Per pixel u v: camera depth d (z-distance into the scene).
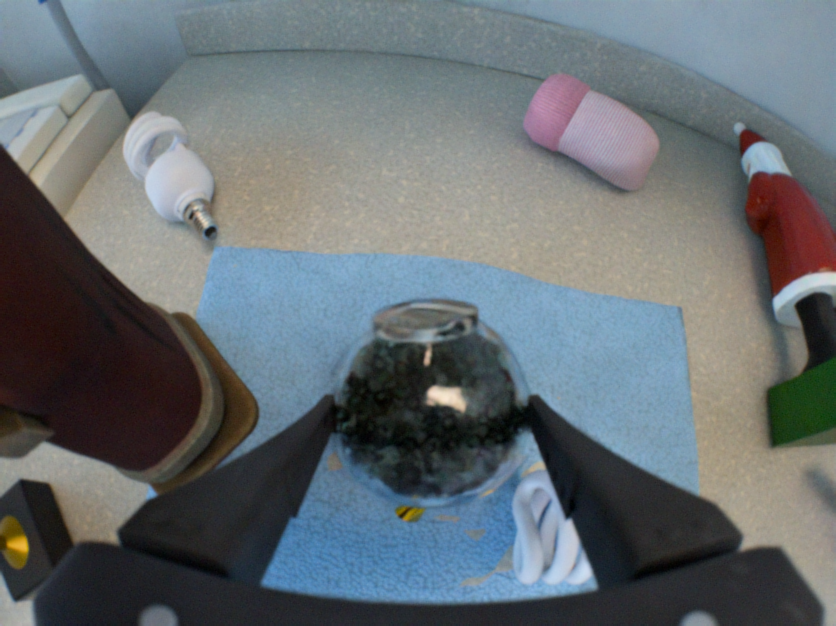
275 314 0.209
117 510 0.159
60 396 0.074
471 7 0.266
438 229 0.237
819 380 0.146
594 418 0.190
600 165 0.237
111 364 0.092
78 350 0.074
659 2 0.223
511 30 0.276
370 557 0.161
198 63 0.327
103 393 0.091
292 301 0.212
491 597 0.153
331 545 0.162
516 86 0.308
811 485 0.165
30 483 0.140
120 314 0.102
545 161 0.267
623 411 0.192
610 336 0.210
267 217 0.238
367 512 0.170
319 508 0.169
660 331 0.211
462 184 0.253
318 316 0.210
